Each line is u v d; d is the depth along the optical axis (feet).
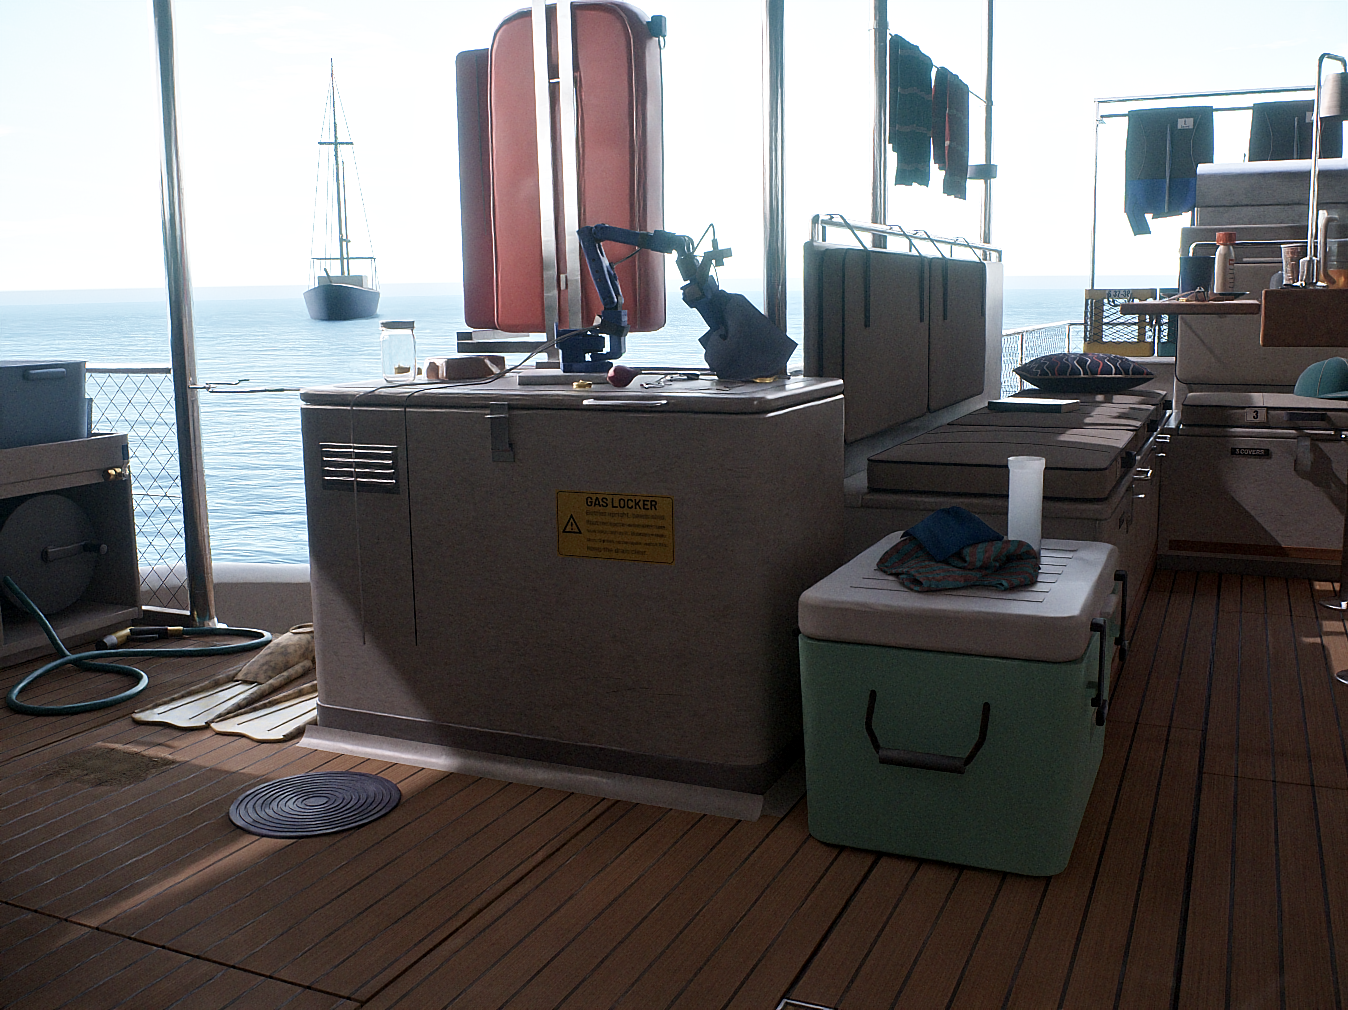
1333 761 6.699
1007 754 5.329
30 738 7.384
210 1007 4.509
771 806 6.198
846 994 4.554
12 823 6.149
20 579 9.091
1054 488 7.239
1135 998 4.476
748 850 5.776
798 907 5.222
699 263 6.967
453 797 6.447
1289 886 5.293
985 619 5.269
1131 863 5.556
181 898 5.357
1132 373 11.772
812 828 5.812
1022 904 5.204
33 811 6.298
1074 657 5.193
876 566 6.193
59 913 5.220
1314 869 5.443
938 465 7.503
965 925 5.041
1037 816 5.327
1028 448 7.772
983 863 5.466
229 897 5.365
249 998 4.569
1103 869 5.505
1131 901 5.204
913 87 9.966
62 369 9.182
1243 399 11.207
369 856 5.762
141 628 9.534
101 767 6.891
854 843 5.701
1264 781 6.450
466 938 5.003
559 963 4.803
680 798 6.321
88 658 8.817
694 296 6.907
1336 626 9.409
